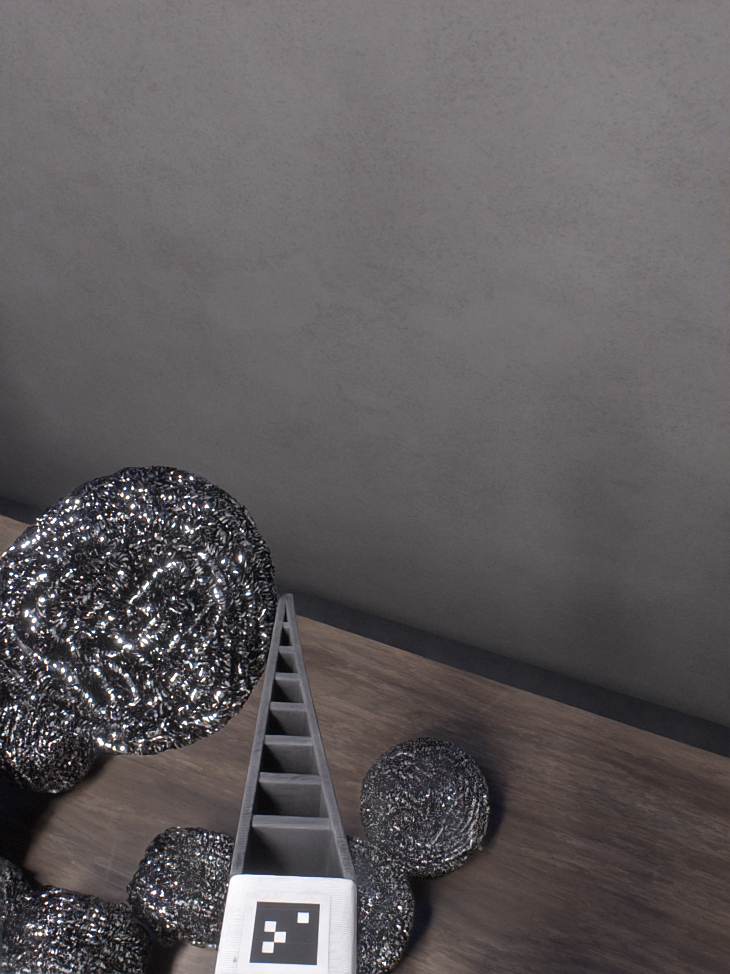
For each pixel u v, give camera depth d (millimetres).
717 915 477
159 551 215
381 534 1275
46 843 515
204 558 218
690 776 534
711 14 611
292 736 179
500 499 1109
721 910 479
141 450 1356
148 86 840
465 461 1079
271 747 177
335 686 585
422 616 1410
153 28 790
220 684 224
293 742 177
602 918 478
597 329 854
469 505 1143
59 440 1431
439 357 964
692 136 680
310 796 167
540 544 1148
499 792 530
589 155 724
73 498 217
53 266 1100
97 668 221
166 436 1298
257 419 1179
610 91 678
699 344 822
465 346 937
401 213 839
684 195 718
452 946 470
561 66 678
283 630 221
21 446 1499
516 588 1246
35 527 216
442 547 1240
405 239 861
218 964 129
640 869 496
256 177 873
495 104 722
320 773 168
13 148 971
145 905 426
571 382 918
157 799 532
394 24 703
